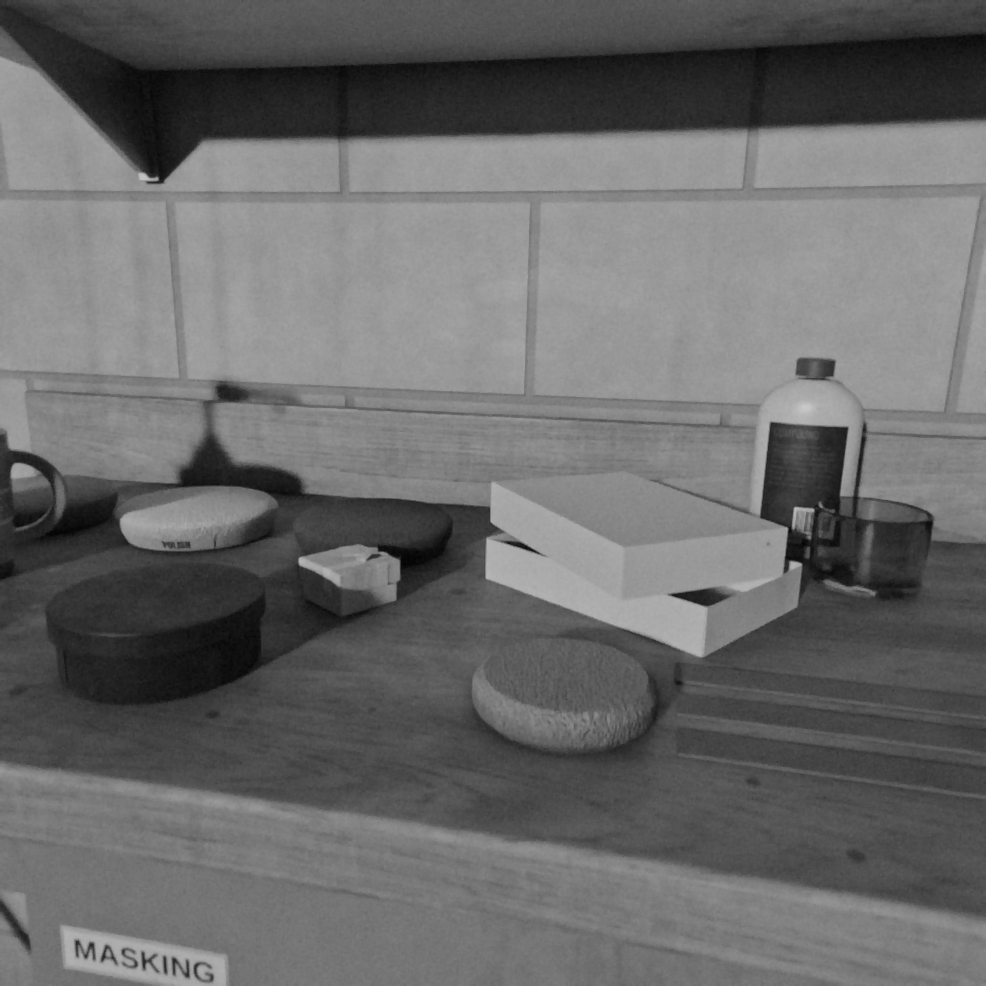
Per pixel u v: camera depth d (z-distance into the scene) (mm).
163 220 889
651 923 320
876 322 763
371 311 863
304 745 393
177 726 409
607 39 710
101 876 393
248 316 894
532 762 383
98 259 916
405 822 338
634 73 759
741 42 714
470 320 843
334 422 869
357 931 368
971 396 761
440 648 506
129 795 361
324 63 800
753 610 538
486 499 853
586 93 771
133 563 656
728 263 778
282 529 761
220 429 900
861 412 674
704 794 361
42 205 915
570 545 553
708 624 498
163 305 912
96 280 923
